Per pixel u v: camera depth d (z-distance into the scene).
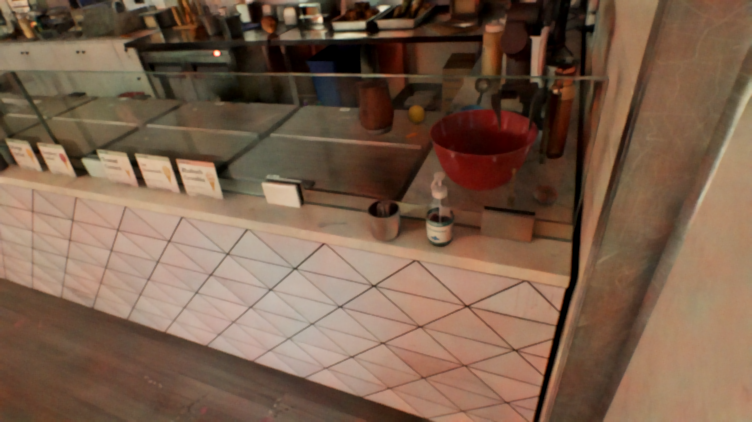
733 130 0.424
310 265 1.221
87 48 3.996
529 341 1.057
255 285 1.412
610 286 0.655
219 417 1.686
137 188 1.397
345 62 3.157
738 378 0.342
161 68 3.545
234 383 1.805
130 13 3.949
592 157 0.978
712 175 0.457
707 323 0.414
